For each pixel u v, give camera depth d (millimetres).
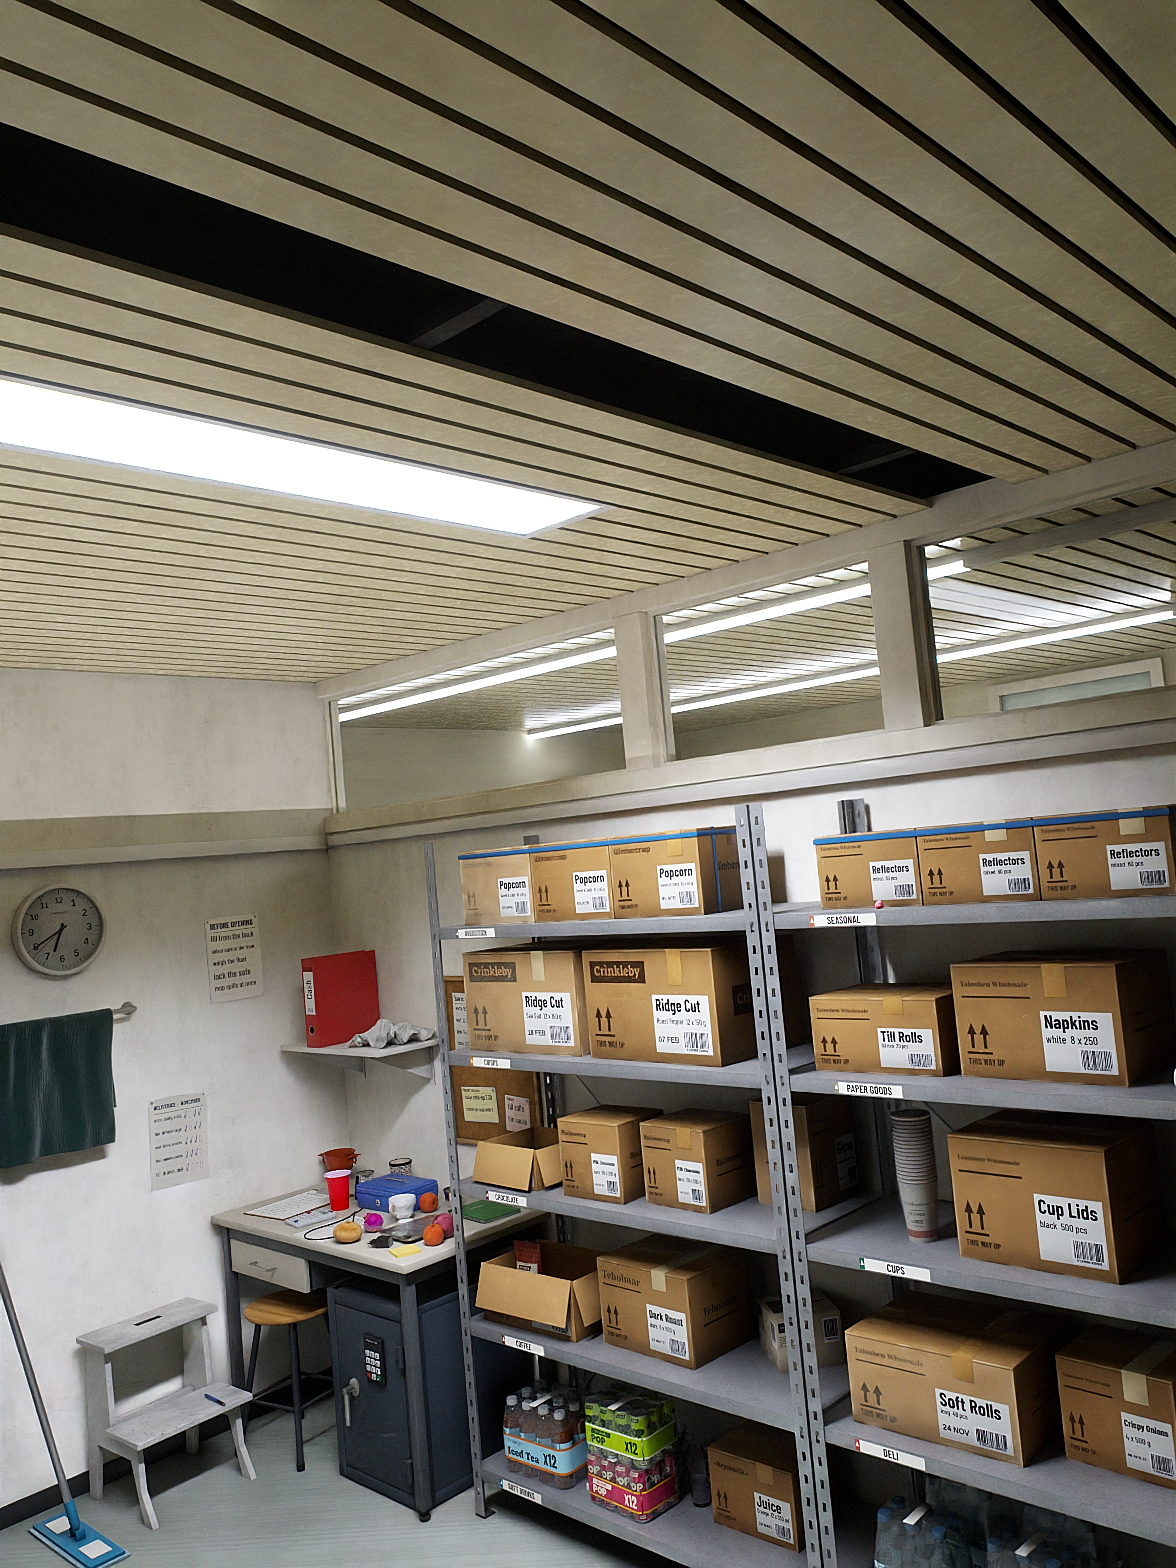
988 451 2674
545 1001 3487
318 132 1324
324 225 1512
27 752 4106
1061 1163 2495
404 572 3278
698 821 3626
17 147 1516
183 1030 4387
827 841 2881
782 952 3256
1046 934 2914
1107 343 2128
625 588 3716
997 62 1308
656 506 2867
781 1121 2866
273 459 2326
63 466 2261
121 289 1625
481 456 2413
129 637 3782
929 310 1918
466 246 1602
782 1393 2983
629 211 1543
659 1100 3737
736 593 3569
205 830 4537
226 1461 4094
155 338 1777
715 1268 3252
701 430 2762
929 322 1963
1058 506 2917
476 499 2691
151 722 4434
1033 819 2526
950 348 2078
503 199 1489
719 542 3286
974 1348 2662
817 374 2141
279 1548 3527
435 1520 3603
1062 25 1271
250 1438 4250
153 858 4327
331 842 4830
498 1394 3890
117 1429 3826
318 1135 4731
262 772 4737
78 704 4249
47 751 4154
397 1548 3471
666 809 3709
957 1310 2881
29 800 4092
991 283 1842
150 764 4413
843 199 1560
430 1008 4479
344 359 1906
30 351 1787
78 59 1176
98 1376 3897
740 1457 3142
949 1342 2706
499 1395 3893
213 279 1886
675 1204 3204
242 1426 4135
